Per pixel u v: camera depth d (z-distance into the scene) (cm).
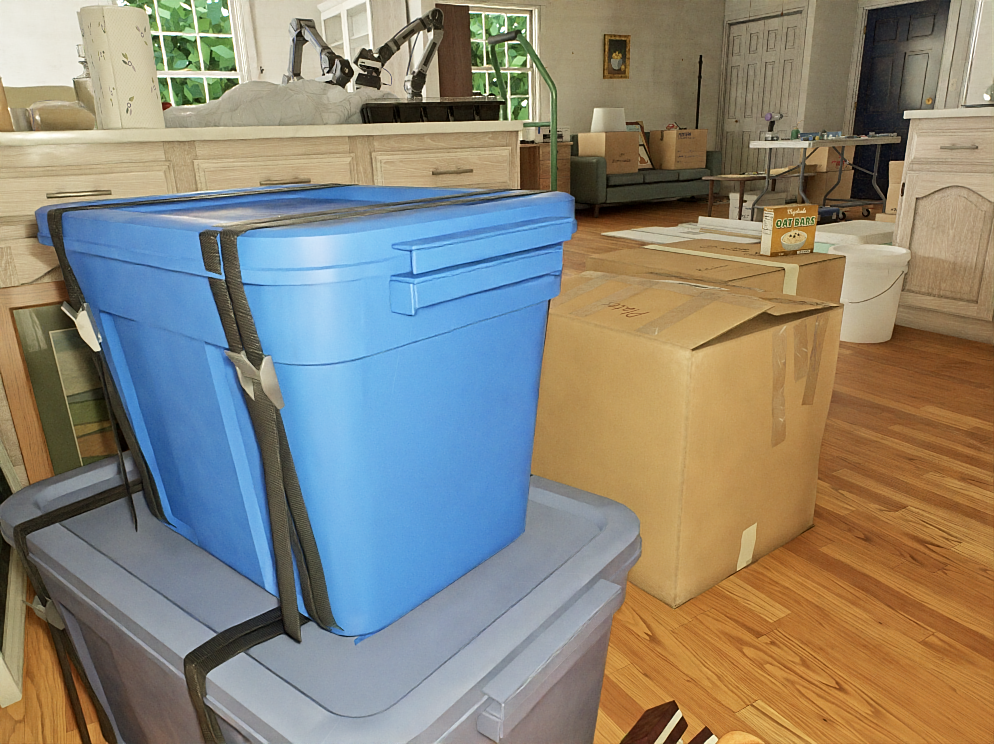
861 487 182.7
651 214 772.0
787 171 611.2
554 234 68.3
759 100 863.1
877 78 808.0
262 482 71.9
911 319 320.8
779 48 827.2
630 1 807.7
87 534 93.1
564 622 73.3
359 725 59.2
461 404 71.7
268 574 77.7
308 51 650.5
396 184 212.9
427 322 63.2
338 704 63.9
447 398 69.7
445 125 215.4
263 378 56.9
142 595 77.1
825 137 614.9
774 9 819.2
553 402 153.8
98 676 104.7
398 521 69.1
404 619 74.8
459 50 574.8
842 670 122.0
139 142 178.6
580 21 782.4
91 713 117.9
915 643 127.8
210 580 82.5
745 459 138.4
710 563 141.6
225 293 57.1
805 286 194.2
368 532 66.5
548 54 773.4
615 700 117.1
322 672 67.8
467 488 76.3
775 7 817.7
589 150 762.7
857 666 122.8
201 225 58.2
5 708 119.5
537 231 66.3
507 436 79.4
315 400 59.9
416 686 63.4
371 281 57.2
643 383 131.7
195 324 64.8
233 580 82.4
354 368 59.7
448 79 576.5
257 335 56.4
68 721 116.4
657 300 144.5
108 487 105.7
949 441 207.2
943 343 297.6
